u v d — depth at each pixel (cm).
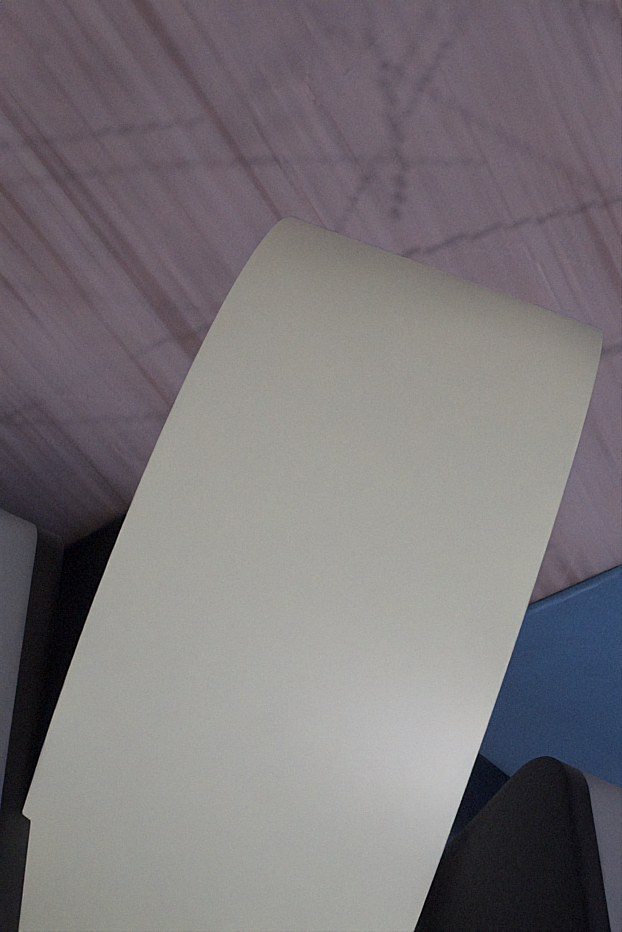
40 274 23.5
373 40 21.9
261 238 24.1
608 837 11.9
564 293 26.5
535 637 33.3
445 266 25.4
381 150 23.4
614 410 29.0
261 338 9.9
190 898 9.3
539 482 9.8
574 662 34.4
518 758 36.7
